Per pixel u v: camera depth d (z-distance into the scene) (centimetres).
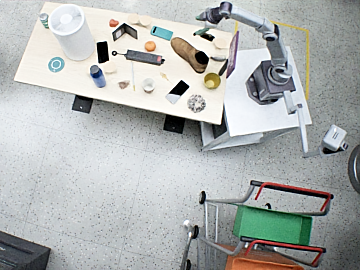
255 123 160.1
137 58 166.6
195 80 164.8
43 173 246.7
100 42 174.5
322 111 248.6
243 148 243.5
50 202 238.7
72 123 259.1
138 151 248.3
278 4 286.3
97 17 181.4
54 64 172.4
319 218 219.9
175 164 243.1
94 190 240.1
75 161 248.5
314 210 222.4
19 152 253.5
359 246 208.3
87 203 237.1
